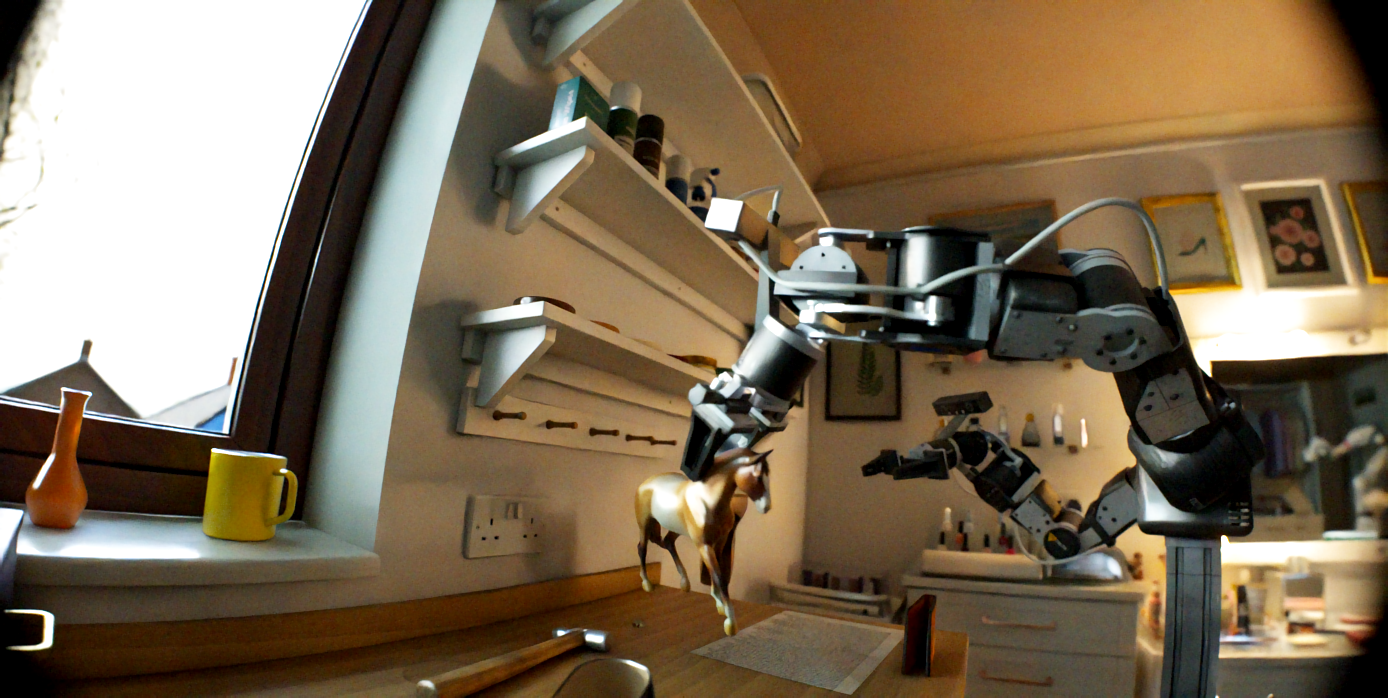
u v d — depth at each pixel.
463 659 0.511
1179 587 0.467
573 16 0.759
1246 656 0.806
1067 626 1.046
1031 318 0.326
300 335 0.653
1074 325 0.317
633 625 0.706
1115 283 0.320
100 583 0.293
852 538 1.769
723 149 1.119
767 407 0.407
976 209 1.778
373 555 0.514
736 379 0.392
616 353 0.739
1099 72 1.328
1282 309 1.215
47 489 0.322
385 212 0.703
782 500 1.671
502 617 0.663
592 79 0.877
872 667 0.576
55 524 0.325
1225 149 1.374
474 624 0.622
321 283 0.681
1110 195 1.563
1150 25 1.117
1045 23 1.207
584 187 0.763
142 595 0.333
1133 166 1.535
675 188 0.933
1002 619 1.124
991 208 1.750
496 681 0.452
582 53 0.854
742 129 1.044
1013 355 0.352
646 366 0.815
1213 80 1.227
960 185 1.850
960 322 0.395
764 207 1.357
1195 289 1.352
